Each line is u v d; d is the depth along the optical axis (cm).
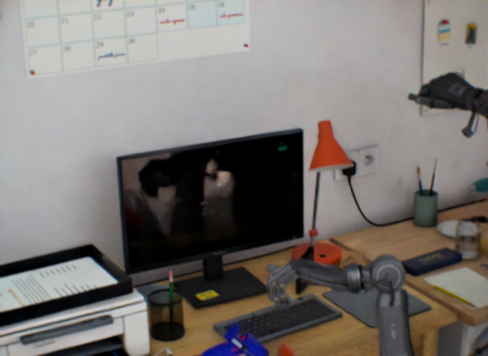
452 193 274.5
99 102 207.4
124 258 207.0
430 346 206.4
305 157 241.9
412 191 265.5
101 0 200.2
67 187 209.4
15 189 202.9
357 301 211.0
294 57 231.1
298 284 215.4
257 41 224.2
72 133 206.2
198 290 217.4
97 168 211.9
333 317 202.3
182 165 205.5
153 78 212.7
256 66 226.1
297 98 235.2
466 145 271.8
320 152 216.6
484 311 204.0
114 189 215.8
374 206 259.5
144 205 204.1
